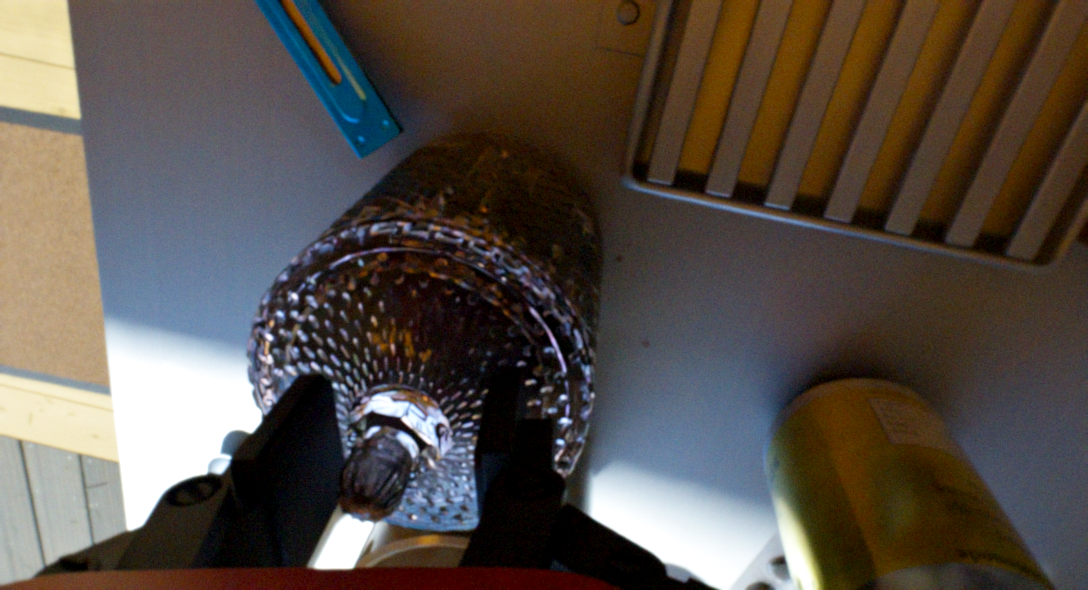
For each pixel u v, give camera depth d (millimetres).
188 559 108
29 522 1752
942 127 207
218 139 264
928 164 212
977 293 249
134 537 115
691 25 205
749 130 215
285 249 281
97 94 263
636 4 222
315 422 156
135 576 95
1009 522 203
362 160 260
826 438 237
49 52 1207
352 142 241
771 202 224
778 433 262
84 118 268
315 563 269
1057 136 220
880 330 260
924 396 270
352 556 352
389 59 242
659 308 269
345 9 237
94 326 1447
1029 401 265
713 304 265
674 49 224
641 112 217
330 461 165
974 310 252
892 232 223
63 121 1257
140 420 332
